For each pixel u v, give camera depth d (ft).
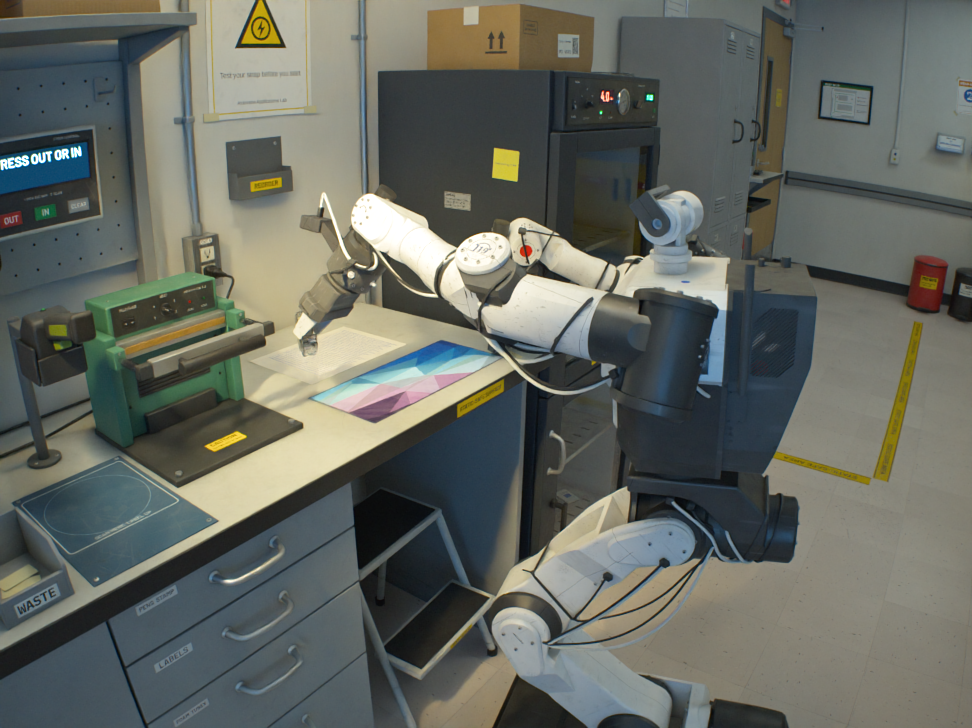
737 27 8.985
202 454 3.751
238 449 3.817
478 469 6.071
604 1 8.895
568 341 2.955
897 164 17.341
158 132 4.468
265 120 5.178
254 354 5.248
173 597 3.114
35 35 3.061
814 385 12.348
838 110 17.827
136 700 3.041
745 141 10.243
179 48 4.408
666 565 3.686
